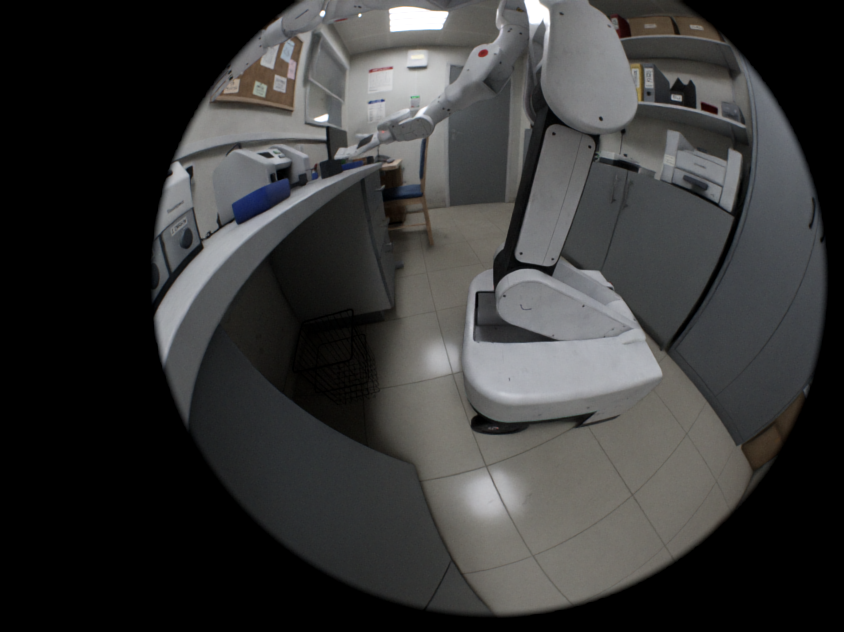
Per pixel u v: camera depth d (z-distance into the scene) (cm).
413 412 64.1
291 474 6.0
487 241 184.1
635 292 98.8
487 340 69.0
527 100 35.0
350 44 79.9
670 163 62.7
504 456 52.7
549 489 41.3
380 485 19.8
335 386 66.2
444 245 175.5
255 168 21.1
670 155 61.0
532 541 24.7
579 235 135.6
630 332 48.2
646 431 52.2
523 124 232.1
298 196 22.1
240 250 7.9
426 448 53.2
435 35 111.8
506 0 17.8
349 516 8.2
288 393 51.9
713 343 54.6
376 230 81.6
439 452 52.6
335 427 51.4
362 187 64.0
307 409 53.0
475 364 43.7
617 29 43.1
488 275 72.5
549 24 12.4
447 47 141.2
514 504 37.7
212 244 10.0
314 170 86.3
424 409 65.8
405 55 132.5
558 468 47.6
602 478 41.1
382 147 197.8
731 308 45.9
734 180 33.9
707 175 46.4
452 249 169.6
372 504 14.0
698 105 46.0
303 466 8.2
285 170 39.0
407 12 58.0
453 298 119.5
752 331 33.5
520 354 46.2
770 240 22.9
